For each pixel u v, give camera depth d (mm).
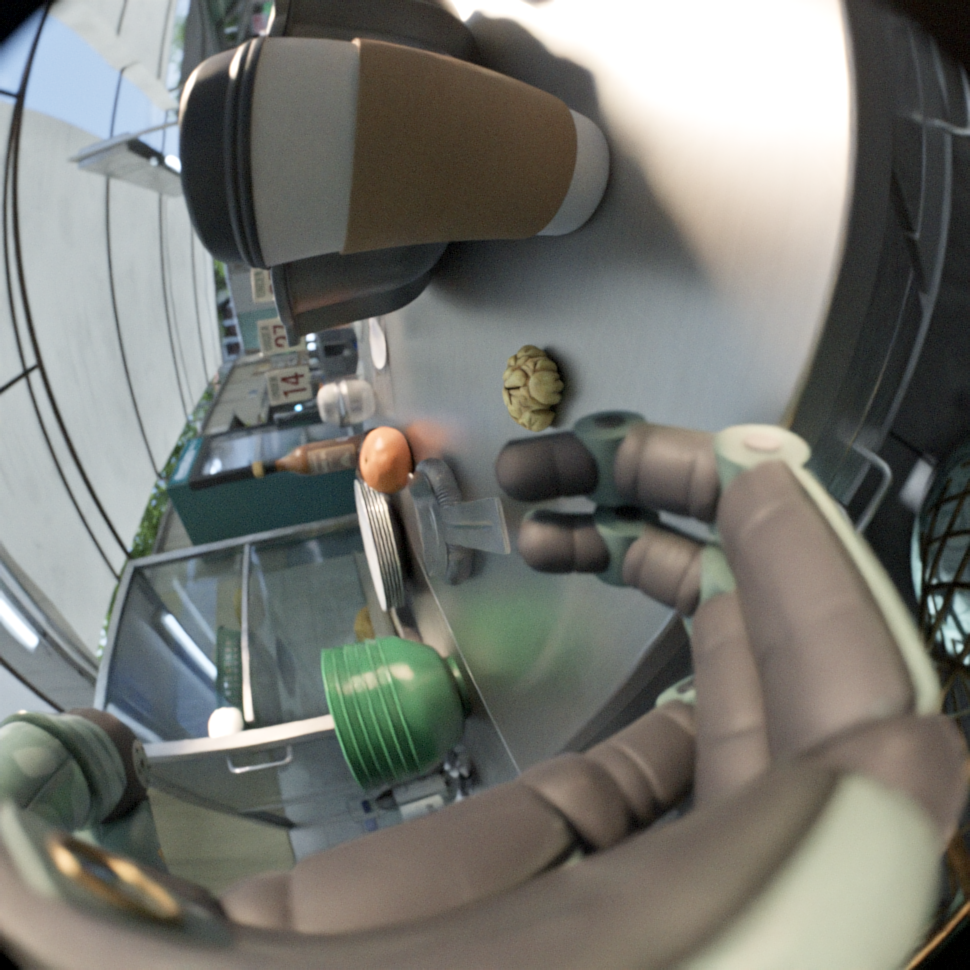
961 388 263
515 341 151
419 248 151
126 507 2028
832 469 163
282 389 576
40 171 515
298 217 60
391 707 305
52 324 1070
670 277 76
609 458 54
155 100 1236
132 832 92
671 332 81
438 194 67
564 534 61
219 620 1709
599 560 60
